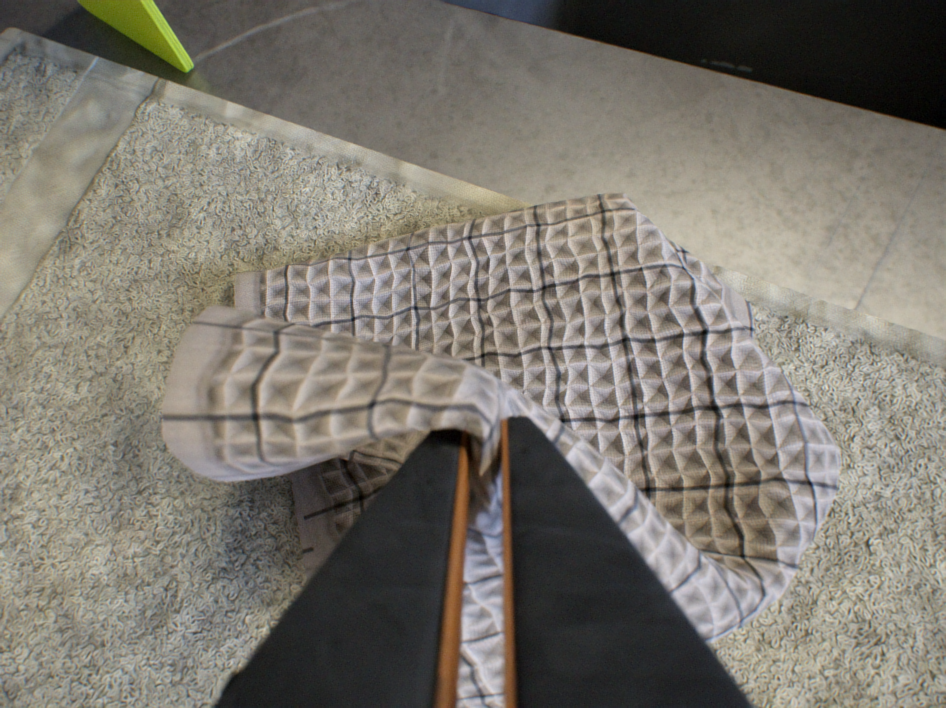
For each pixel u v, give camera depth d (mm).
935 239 245
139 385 243
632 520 153
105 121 280
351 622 86
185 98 281
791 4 737
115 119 280
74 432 239
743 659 203
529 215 236
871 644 202
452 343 228
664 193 258
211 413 127
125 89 285
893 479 216
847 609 206
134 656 215
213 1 302
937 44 717
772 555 182
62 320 253
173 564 223
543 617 85
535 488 111
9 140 280
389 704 75
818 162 257
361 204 260
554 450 121
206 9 300
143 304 253
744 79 271
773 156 259
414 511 107
